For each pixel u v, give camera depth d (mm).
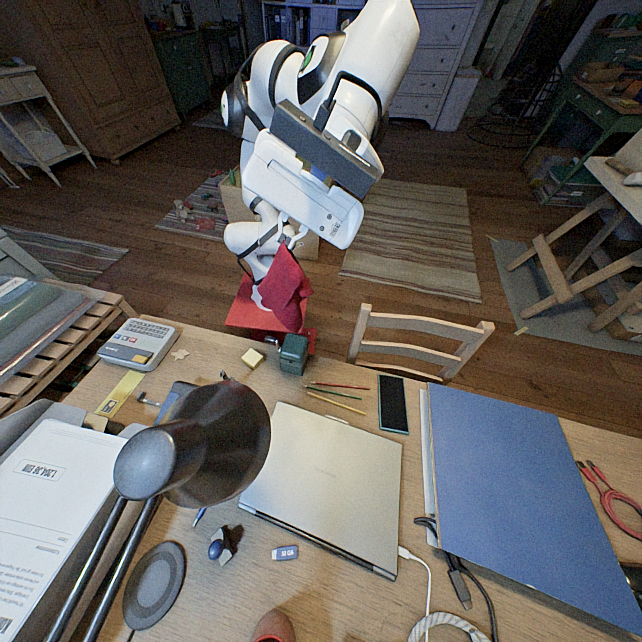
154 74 3328
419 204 2723
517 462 544
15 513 421
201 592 463
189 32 3951
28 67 2394
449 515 487
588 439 631
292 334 662
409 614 454
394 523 502
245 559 485
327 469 551
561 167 2696
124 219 2434
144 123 3285
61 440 480
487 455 549
